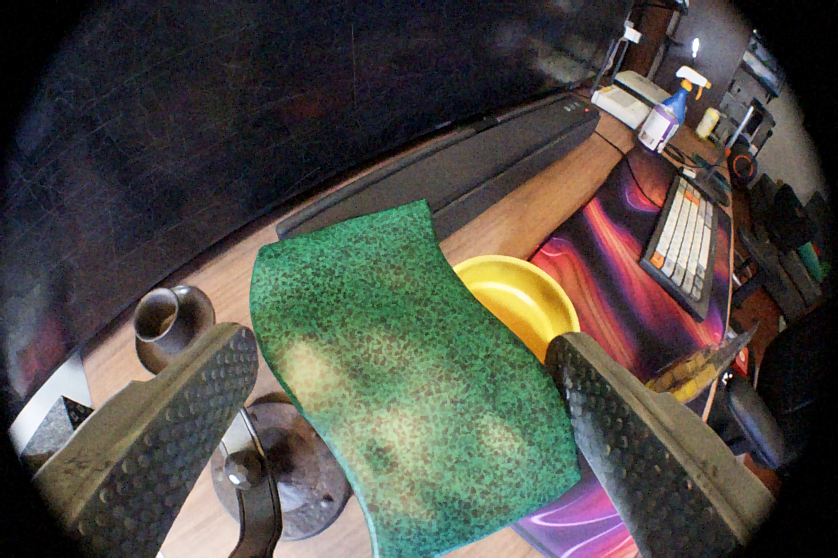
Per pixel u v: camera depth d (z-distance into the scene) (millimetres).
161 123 149
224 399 75
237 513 180
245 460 148
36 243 110
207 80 154
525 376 87
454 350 88
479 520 67
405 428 78
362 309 93
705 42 1173
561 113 443
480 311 95
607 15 434
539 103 452
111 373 227
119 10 73
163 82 131
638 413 54
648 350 294
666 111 463
